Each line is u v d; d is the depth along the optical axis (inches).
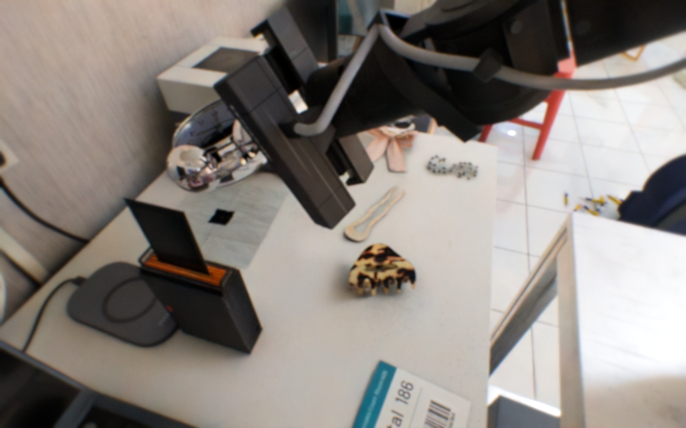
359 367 14.95
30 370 11.82
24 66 16.13
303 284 17.79
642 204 54.57
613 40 6.60
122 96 21.26
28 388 11.77
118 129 21.50
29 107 16.69
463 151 25.45
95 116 19.91
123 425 12.94
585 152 74.41
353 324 16.29
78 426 12.97
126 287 17.23
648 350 14.22
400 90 8.67
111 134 21.12
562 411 14.37
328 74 9.97
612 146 75.85
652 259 17.33
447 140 26.40
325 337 15.87
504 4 6.76
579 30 6.58
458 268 18.42
